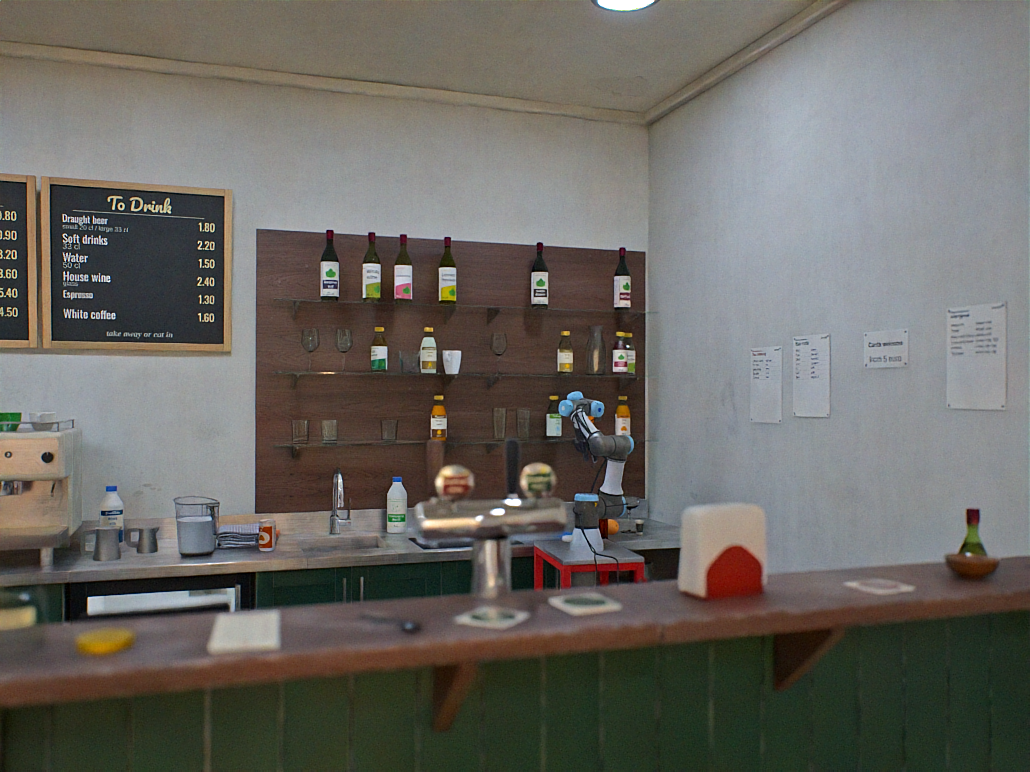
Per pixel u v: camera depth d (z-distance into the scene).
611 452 3.355
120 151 3.719
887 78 2.898
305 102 3.957
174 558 3.315
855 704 1.921
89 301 3.646
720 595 1.720
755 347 3.596
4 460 3.116
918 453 2.763
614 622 1.540
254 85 3.889
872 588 1.809
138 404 3.737
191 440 3.803
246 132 3.878
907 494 2.806
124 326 3.696
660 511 4.351
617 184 4.433
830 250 3.162
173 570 3.183
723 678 1.818
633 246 4.460
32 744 1.422
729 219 3.781
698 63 3.770
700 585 1.708
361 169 4.034
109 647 1.353
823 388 3.188
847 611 1.667
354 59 3.738
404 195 4.096
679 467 4.176
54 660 1.311
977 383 2.546
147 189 3.663
